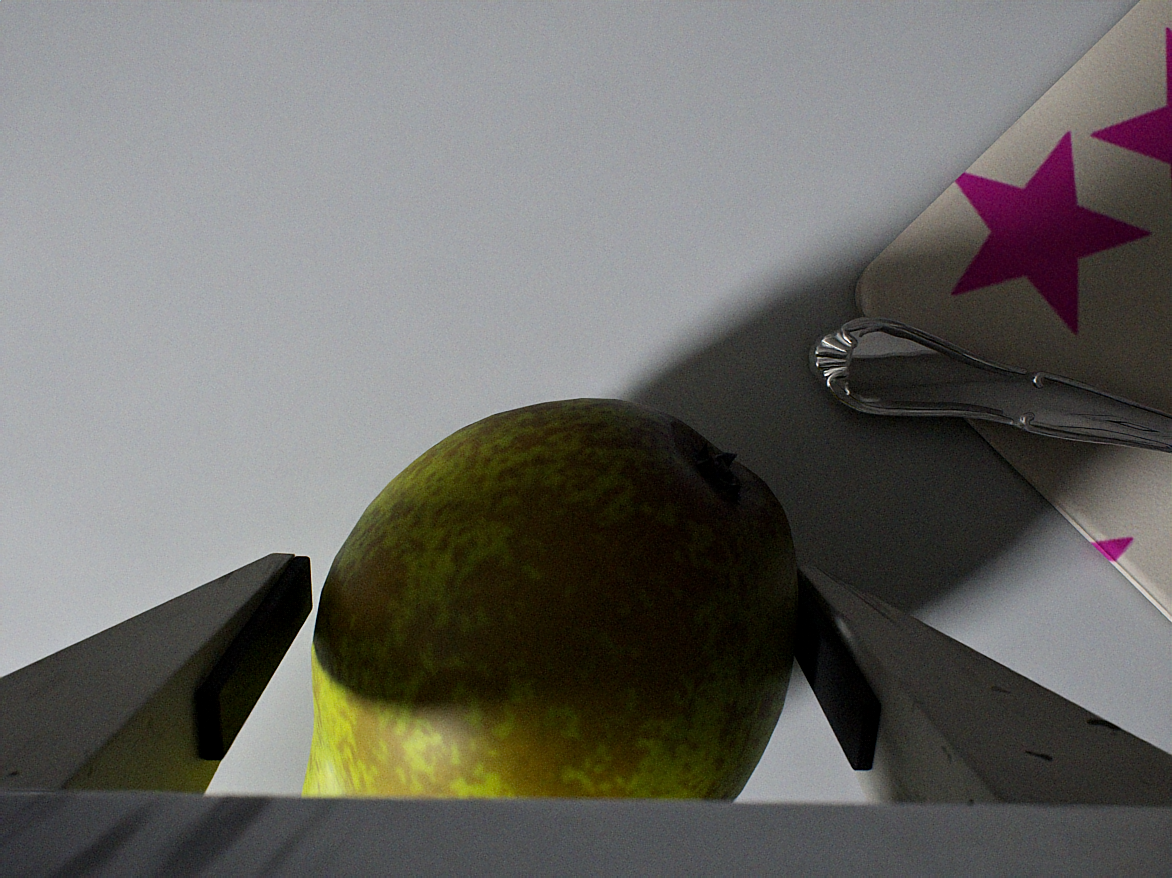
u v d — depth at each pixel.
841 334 0.143
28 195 0.152
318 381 0.147
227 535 0.145
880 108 0.149
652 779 0.088
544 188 0.150
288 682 0.143
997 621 0.141
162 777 0.075
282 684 0.143
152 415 0.148
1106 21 0.150
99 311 0.149
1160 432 0.129
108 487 0.147
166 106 0.152
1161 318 0.143
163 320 0.149
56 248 0.151
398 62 0.152
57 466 0.147
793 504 0.144
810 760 0.140
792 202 0.148
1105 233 0.144
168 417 0.147
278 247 0.150
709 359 0.146
